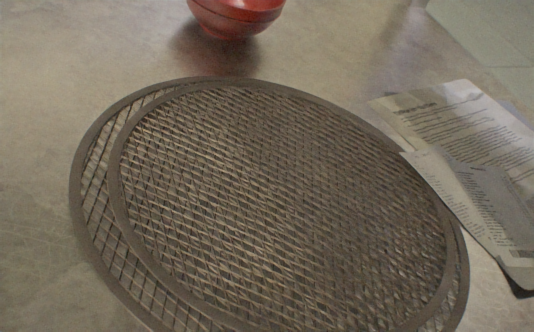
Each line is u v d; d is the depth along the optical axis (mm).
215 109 584
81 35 610
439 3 1667
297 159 569
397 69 771
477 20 1660
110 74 577
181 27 682
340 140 605
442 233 554
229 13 642
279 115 609
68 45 590
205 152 532
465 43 1513
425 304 481
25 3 621
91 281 402
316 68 708
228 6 635
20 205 430
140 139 519
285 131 587
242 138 567
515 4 1866
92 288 399
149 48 631
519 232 587
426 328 460
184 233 452
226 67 649
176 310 404
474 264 536
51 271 399
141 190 477
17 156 464
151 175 486
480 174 644
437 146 659
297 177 549
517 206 620
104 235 434
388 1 933
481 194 616
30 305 376
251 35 683
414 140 655
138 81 582
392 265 495
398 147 632
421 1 940
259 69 667
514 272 541
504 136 725
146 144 511
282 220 494
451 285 507
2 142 470
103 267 410
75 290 394
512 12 1802
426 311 468
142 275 416
